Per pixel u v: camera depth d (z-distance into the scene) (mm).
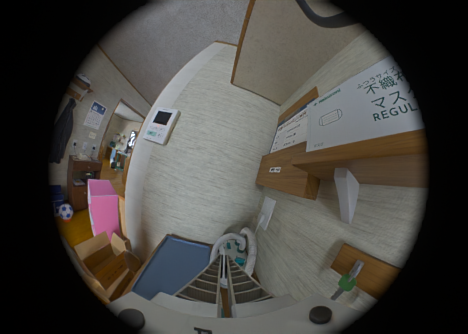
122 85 544
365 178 58
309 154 101
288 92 345
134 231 271
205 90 372
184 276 160
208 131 377
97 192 237
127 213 269
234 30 272
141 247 271
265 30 103
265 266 207
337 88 61
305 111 232
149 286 73
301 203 200
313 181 159
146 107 1400
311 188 157
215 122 384
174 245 271
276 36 115
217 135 386
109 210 307
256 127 425
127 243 229
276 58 200
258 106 432
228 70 399
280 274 147
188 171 358
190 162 360
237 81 370
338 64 88
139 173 301
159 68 598
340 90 57
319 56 119
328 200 134
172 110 314
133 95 893
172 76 784
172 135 341
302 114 245
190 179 359
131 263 167
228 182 393
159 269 140
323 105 88
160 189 327
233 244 300
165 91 322
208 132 377
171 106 335
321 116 93
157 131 301
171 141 341
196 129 366
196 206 361
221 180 387
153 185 319
